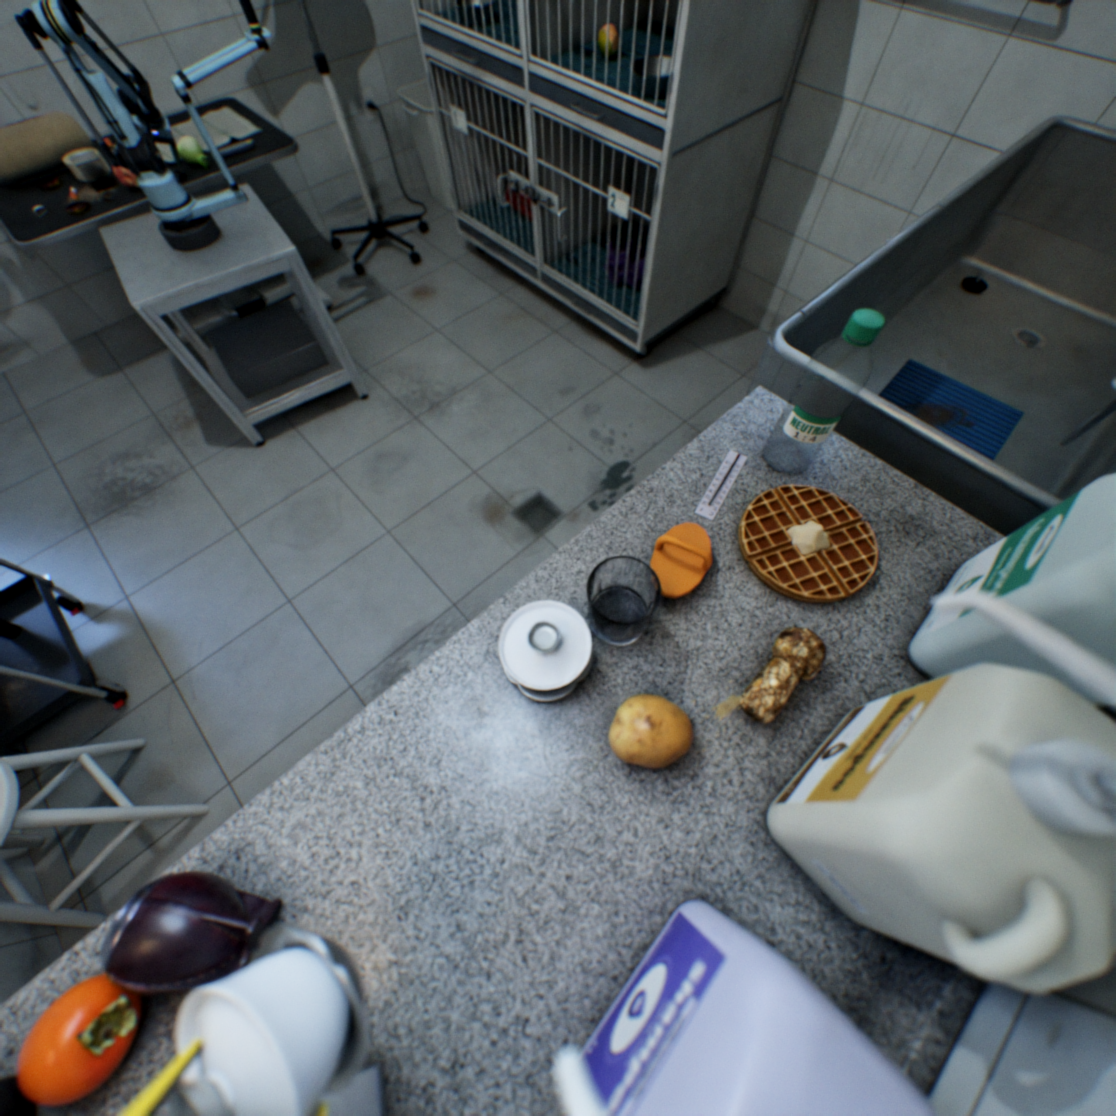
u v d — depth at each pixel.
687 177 1.512
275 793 0.498
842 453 0.703
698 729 0.524
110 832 1.275
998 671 0.338
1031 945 0.241
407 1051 0.405
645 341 1.973
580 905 0.451
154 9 1.774
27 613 1.427
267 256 1.459
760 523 0.627
